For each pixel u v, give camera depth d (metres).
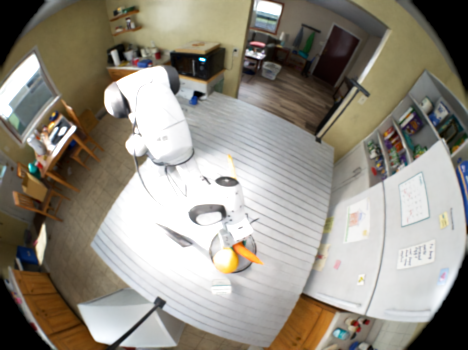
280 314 0.551
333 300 0.446
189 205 0.405
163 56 1.571
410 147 0.623
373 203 0.591
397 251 0.290
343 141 1.567
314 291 0.675
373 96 0.904
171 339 0.446
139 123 0.266
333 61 3.025
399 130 0.726
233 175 0.888
